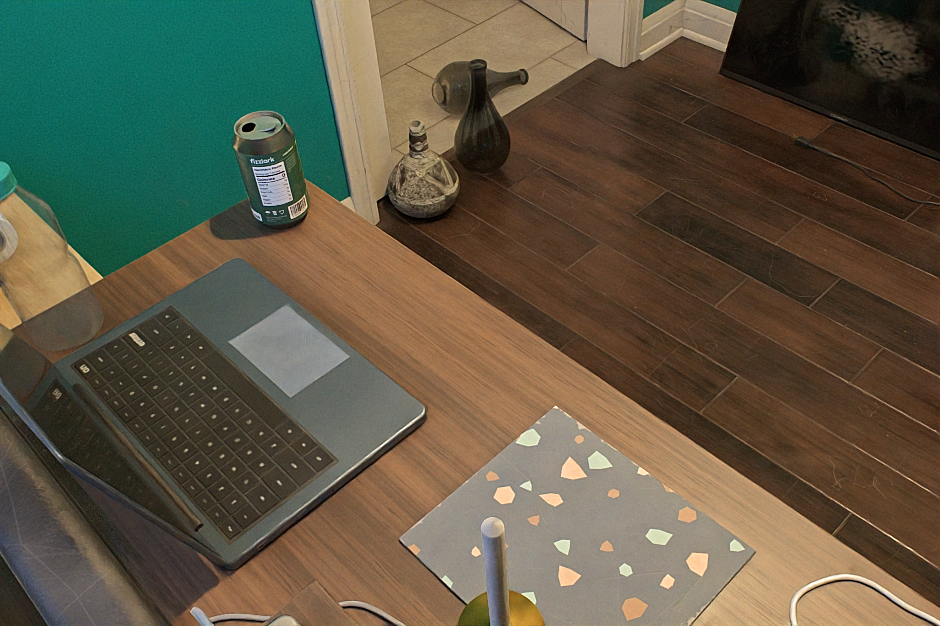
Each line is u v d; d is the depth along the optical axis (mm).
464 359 873
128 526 767
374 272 970
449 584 706
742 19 2449
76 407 759
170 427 821
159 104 1641
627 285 1987
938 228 2049
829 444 1662
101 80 1544
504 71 2645
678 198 2185
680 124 2399
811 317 1884
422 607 697
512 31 2806
